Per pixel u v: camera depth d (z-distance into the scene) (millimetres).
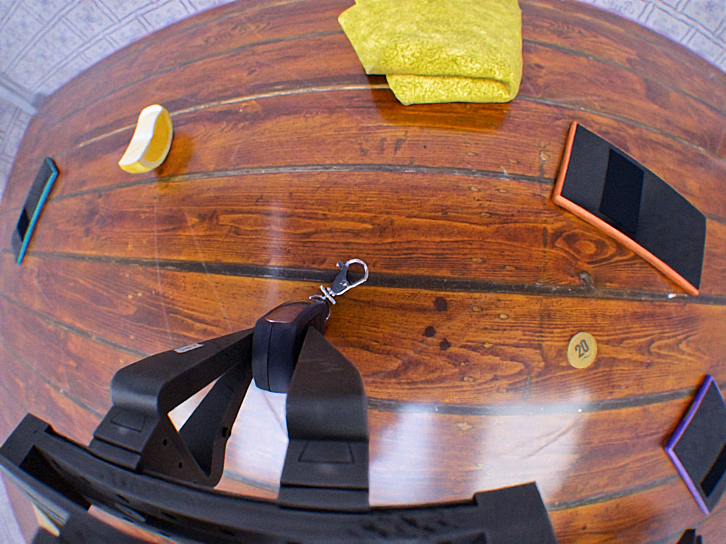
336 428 65
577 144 171
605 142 168
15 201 299
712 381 125
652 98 174
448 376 172
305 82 220
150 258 216
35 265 254
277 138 214
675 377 142
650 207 156
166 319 205
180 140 231
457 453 163
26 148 323
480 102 195
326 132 208
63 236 246
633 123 175
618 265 164
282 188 206
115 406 66
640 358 151
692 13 120
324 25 230
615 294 162
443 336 176
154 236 219
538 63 194
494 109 193
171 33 275
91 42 264
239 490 177
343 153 203
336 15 231
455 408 168
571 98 186
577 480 145
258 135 217
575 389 157
